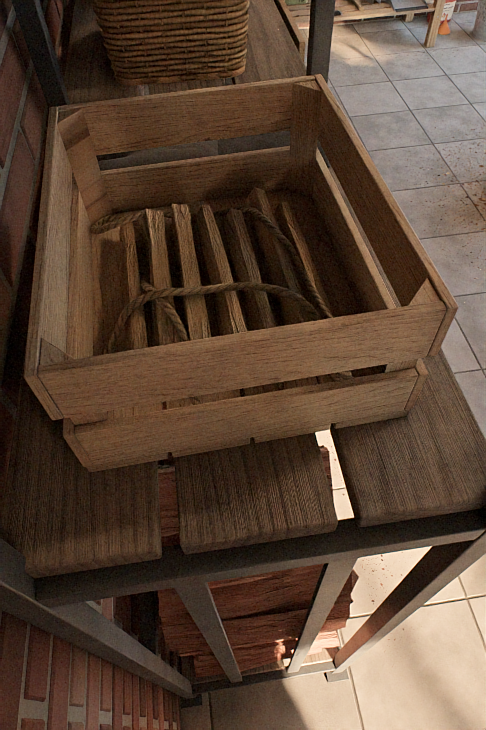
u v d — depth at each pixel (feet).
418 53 12.189
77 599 1.403
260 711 4.558
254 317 1.638
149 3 2.551
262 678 4.400
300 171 2.084
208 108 1.852
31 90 2.528
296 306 1.621
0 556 1.199
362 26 13.220
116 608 2.811
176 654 4.848
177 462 1.490
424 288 1.205
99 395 1.183
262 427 1.445
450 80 11.343
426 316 1.165
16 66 2.338
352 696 4.601
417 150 9.750
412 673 4.691
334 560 1.462
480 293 7.491
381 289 1.564
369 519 1.385
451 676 4.666
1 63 2.169
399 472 1.447
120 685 2.677
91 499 1.431
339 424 1.514
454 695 4.580
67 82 2.944
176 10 2.588
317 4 2.383
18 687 1.530
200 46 2.746
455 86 11.174
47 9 3.137
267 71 2.939
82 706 2.087
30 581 1.349
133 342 1.553
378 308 1.587
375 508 1.387
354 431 1.529
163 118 1.852
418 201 8.820
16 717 1.492
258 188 1.999
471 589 5.098
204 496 1.425
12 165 2.120
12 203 2.042
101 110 1.791
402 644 4.833
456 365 6.732
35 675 1.661
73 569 1.366
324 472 1.457
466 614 4.966
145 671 2.753
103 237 2.046
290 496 1.417
